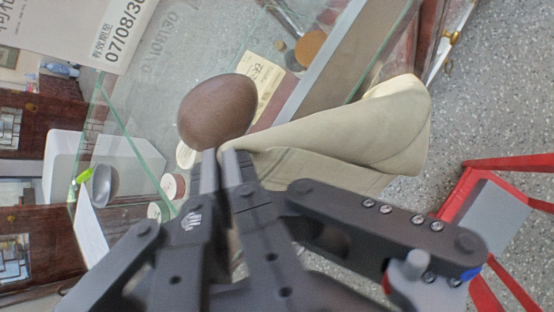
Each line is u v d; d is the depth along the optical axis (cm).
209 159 10.2
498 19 72.0
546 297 54.8
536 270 59.5
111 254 6.0
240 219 6.6
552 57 59.4
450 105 85.3
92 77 321.3
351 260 6.5
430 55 34.0
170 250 5.4
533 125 65.3
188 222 6.8
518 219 52.2
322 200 6.7
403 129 17.3
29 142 205.0
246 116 17.3
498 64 73.4
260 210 6.8
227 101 16.2
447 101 86.0
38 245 113.7
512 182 69.6
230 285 5.0
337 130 14.0
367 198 6.3
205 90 16.3
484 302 23.8
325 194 6.9
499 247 54.7
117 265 5.6
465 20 54.6
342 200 6.5
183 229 6.6
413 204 92.0
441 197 85.7
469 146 80.4
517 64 68.6
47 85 295.0
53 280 135.4
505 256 68.0
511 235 53.0
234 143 10.9
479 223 59.3
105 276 5.3
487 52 75.8
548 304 53.6
